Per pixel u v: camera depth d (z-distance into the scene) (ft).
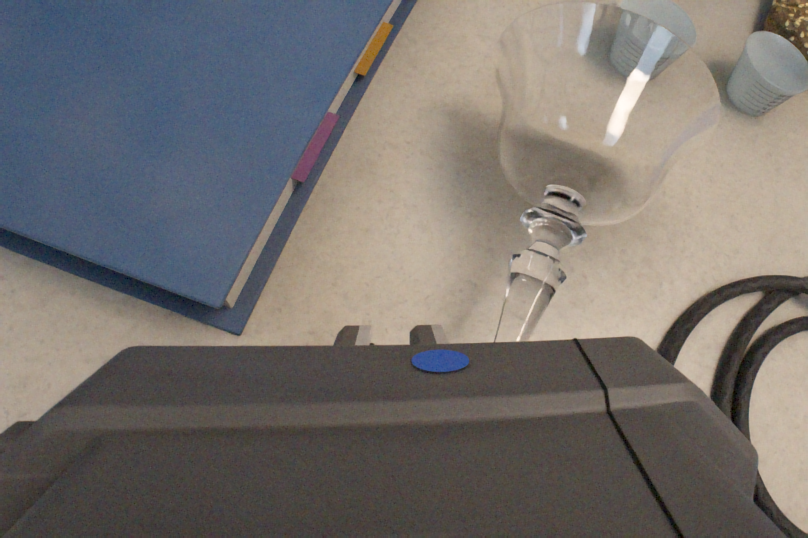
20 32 0.611
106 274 0.620
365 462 0.210
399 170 0.816
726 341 0.843
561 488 0.203
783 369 0.849
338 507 0.181
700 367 0.810
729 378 0.788
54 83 0.596
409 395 0.254
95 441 0.206
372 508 0.183
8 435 0.247
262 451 0.210
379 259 0.746
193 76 0.655
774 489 0.752
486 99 0.923
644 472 0.215
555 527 0.180
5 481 0.199
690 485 0.208
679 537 0.177
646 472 0.215
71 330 0.589
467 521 0.181
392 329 0.708
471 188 0.838
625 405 0.271
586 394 0.270
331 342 0.677
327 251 0.729
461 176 0.842
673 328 0.827
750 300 0.891
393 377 0.272
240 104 0.657
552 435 0.242
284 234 0.712
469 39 0.974
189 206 0.583
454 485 0.200
